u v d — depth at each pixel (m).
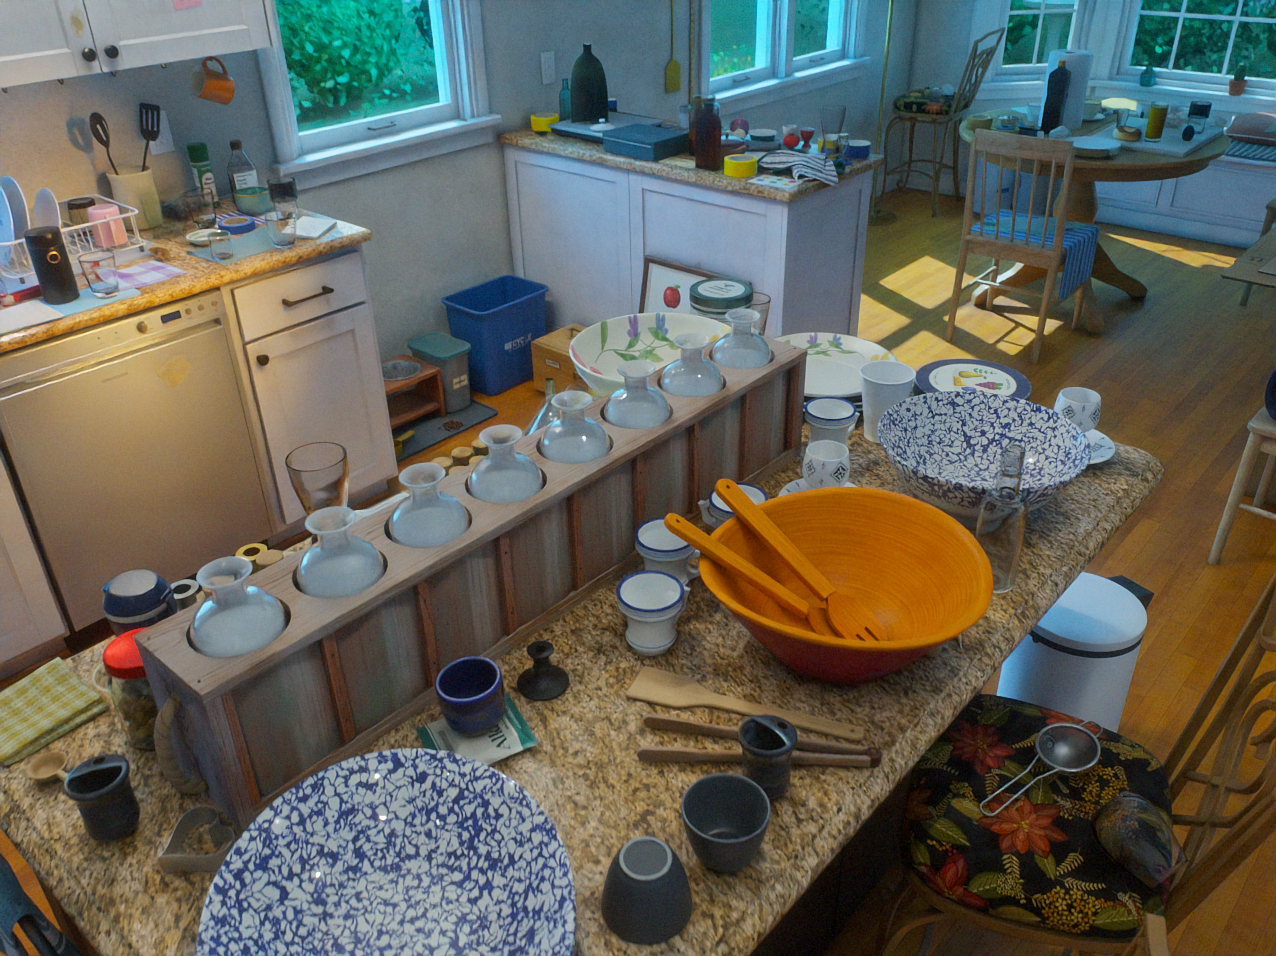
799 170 3.374
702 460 1.615
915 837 1.495
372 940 0.997
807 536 1.458
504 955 0.967
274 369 2.923
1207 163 4.250
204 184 3.142
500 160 4.098
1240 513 3.289
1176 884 1.456
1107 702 2.199
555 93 4.200
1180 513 3.296
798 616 1.414
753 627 1.231
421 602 1.239
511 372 4.138
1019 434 1.709
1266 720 2.515
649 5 4.436
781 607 1.414
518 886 1.017
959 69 6.041
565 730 1.257
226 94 2.927
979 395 1.739
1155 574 3.025
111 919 1.045
